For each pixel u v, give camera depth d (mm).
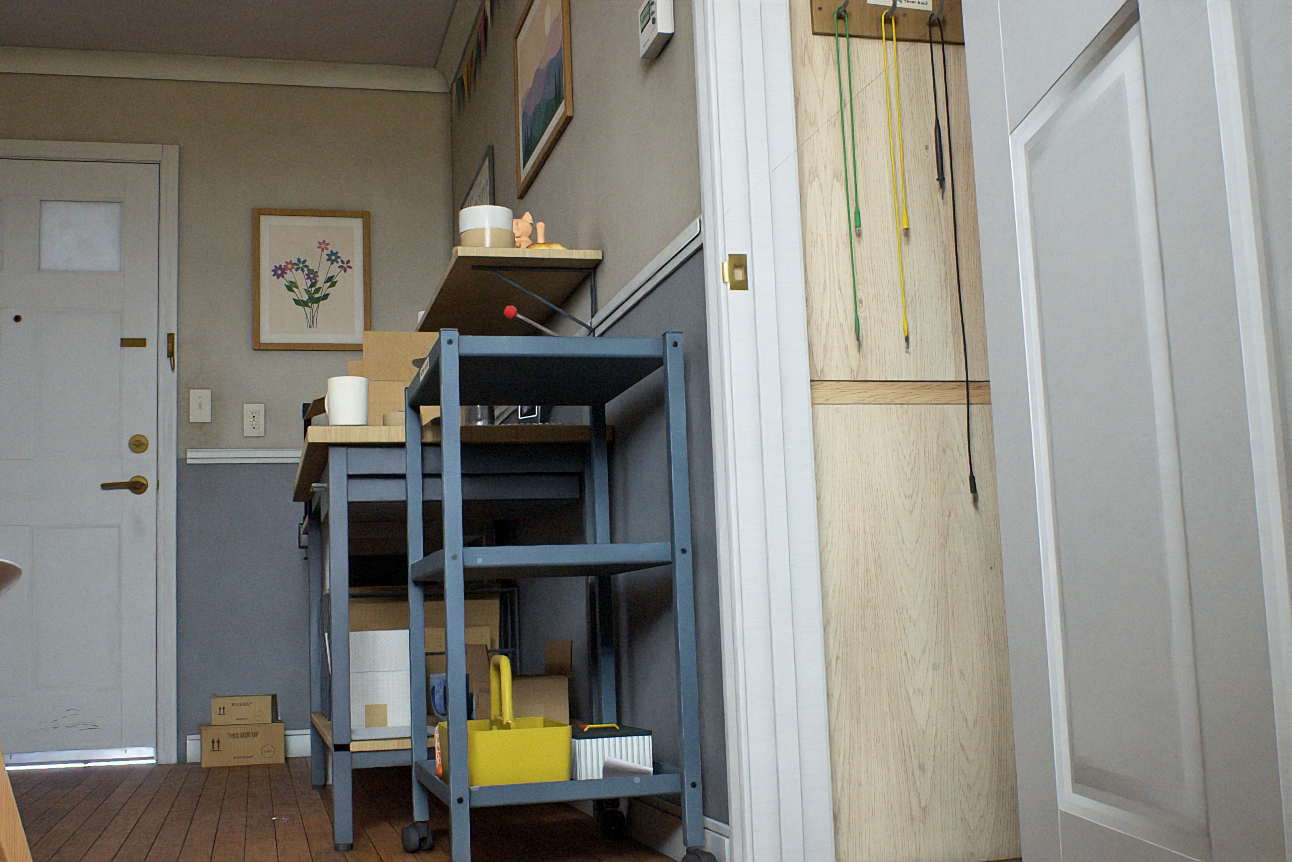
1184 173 904
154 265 5109
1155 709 983
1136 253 992
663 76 2622
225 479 5067
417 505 2785
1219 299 862
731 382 2254
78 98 5120
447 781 2465
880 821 2329
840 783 2321
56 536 4907
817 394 2403
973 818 2370
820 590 2247
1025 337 1237
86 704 4854
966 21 1378
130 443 5000
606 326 3018
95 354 5020
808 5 2494
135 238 5105
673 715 2572
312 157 5300
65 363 4991
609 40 3020
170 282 5099
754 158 2301
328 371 5208
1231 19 848
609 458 3029
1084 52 1073
